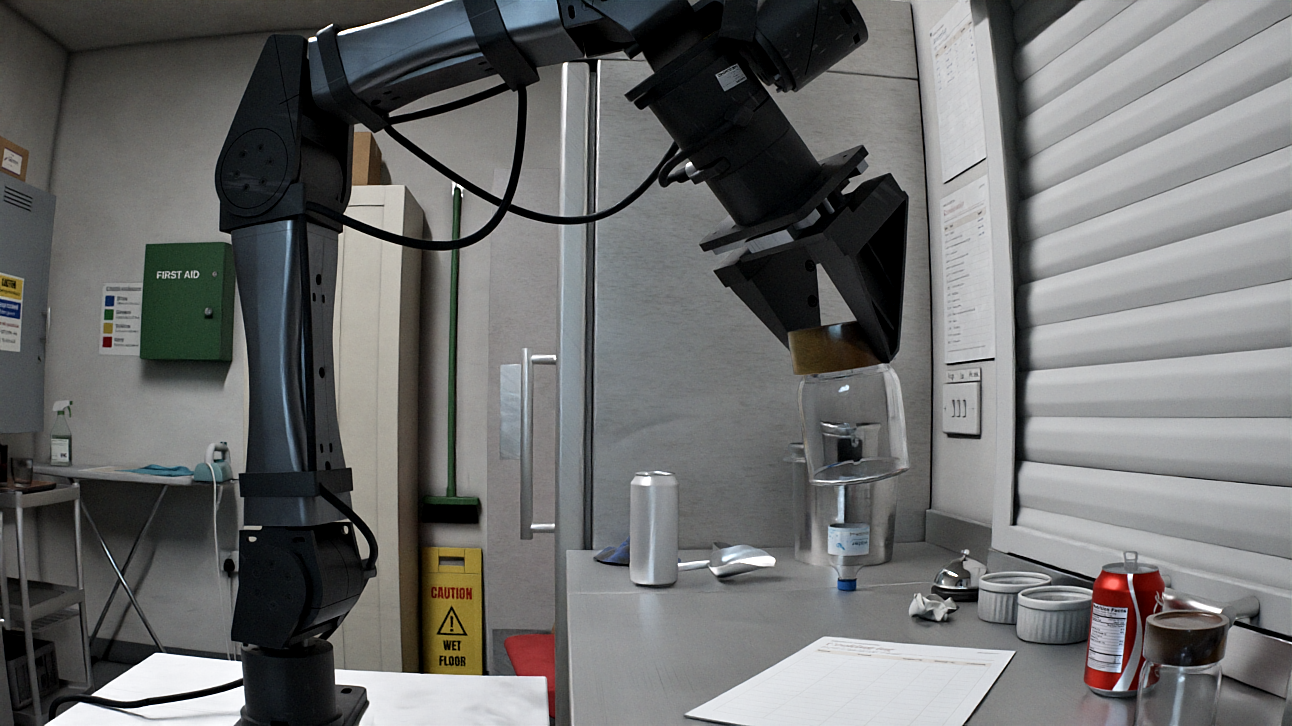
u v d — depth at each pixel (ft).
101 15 10.465
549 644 9.492
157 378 11.412
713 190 1.789
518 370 11.368
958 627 3.151
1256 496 2.183
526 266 11.445
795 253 1.957
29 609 7.322
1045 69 3.743
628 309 5.359
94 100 11.556
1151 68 2.837
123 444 11.330
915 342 5.446
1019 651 2.746
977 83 4.660
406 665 10.262
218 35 11.689
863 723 2.159
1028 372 3.816
